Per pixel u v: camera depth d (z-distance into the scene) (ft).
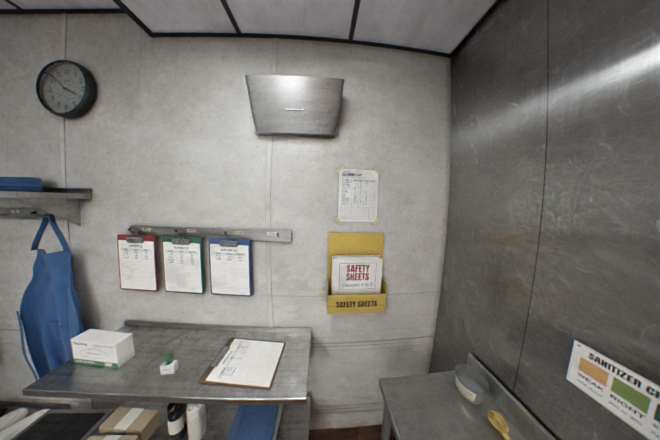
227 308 2.751
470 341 2.243
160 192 2.563
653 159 0.907
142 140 2.491
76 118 2.390
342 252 2.793
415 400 1.830
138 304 2.645
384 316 2.940
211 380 1.889
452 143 2.777
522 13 1.606
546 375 1.382
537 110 1.538
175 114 2.503
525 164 1.666
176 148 2.538
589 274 1.176
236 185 2.641
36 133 2.356
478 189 2.271
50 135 2.375
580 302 1.215
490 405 1.732
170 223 2.604
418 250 2.902
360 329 2.927
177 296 2.682
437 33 2.327
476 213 2.299
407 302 2.952
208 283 2.704
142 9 2.003
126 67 2.397
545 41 1.434
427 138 2.792
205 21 2.219
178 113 2.505
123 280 2.487
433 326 3.024
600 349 1.087
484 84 2.119
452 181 2.793
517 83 1.709
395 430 1.563
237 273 2.605
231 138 2.589
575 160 1.274
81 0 2.124
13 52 2.248
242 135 2.598
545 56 1.443
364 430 3.062
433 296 2.981
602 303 1.099
